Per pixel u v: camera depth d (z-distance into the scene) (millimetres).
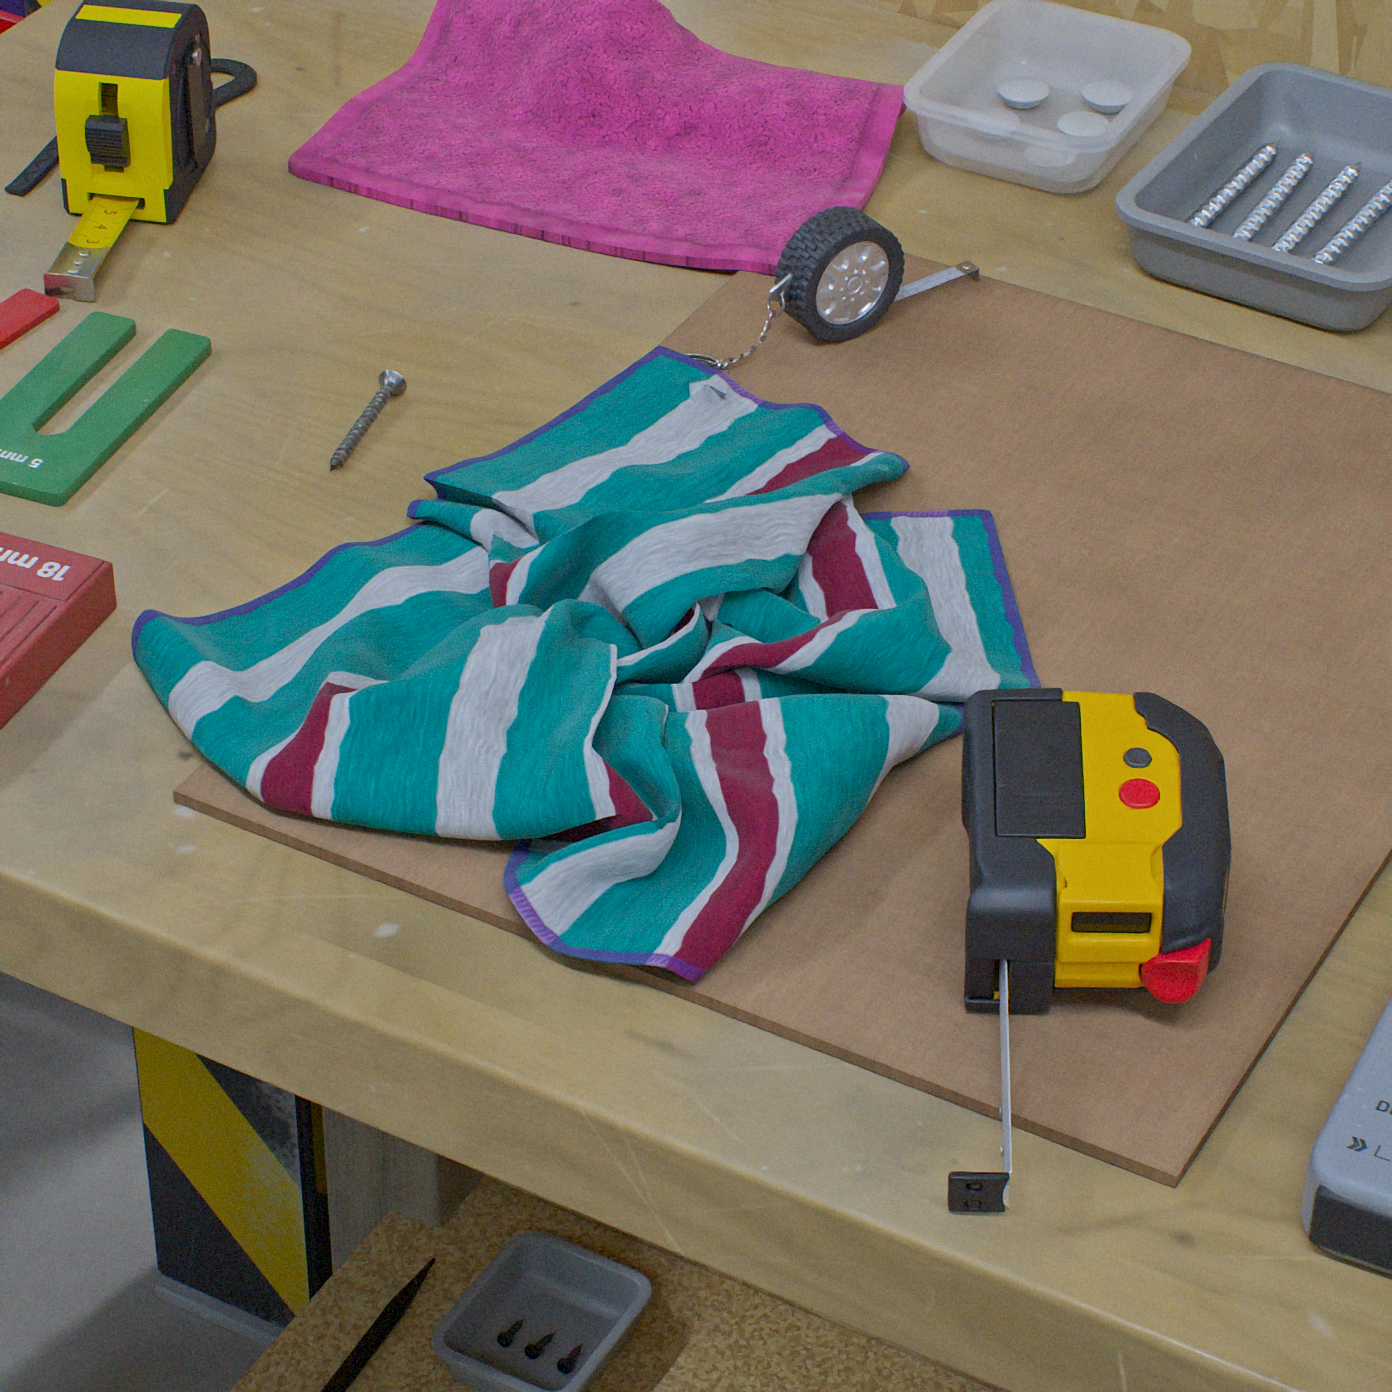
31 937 1020
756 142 1319
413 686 1018
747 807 991
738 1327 1854
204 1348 2054
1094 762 963
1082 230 1292
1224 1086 942
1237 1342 878
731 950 982
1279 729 1060
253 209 1298
